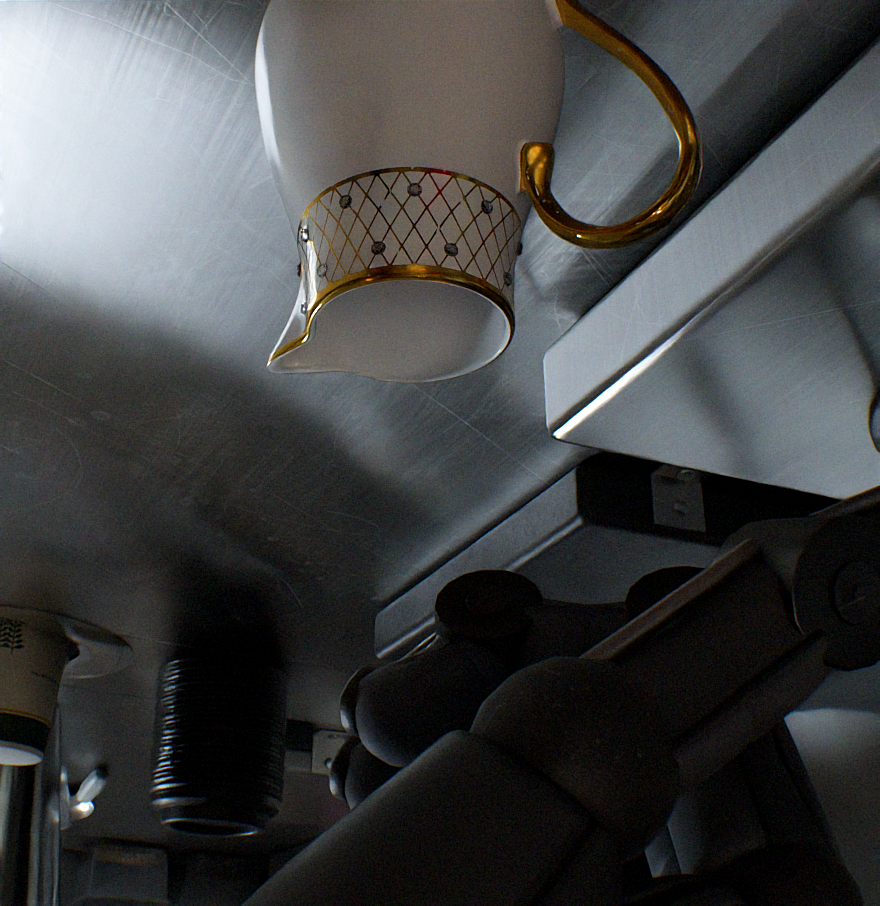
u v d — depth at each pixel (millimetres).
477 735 108
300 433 560
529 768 101
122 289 468
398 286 304
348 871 97
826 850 108
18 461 596
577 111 377
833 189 335
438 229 260
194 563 698
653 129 383
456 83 270
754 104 371
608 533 568
